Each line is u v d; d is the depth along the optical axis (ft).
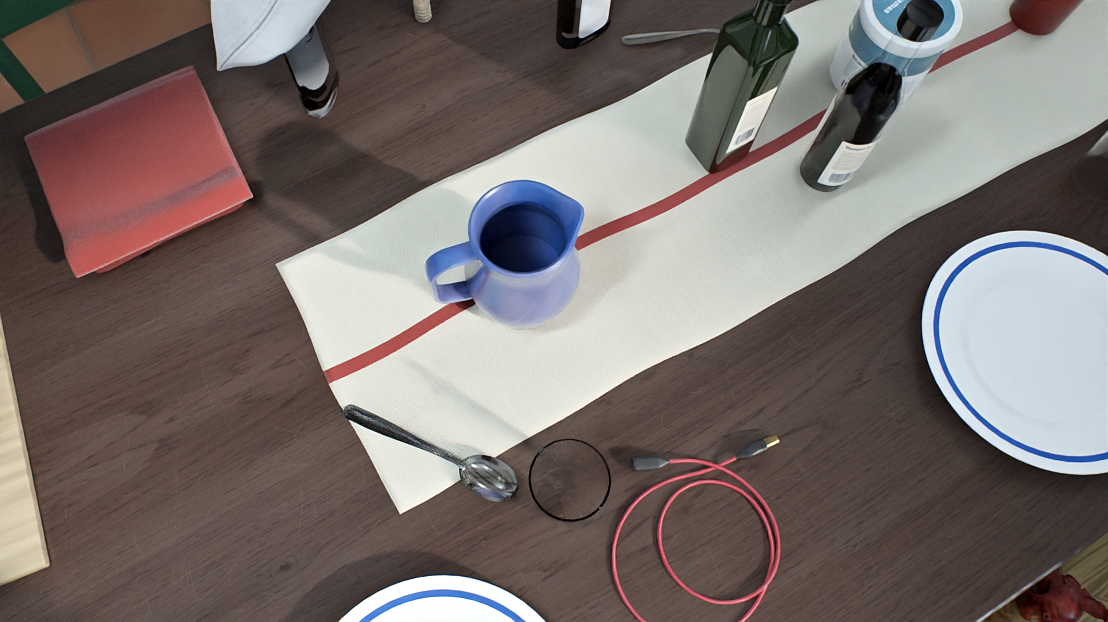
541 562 2.552
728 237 2.961
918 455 2.678
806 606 2.509
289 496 2.623
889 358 2.799
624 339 2.817
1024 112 3.160
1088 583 3.479
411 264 2.918
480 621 2.442
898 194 3.026
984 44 3.277
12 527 2.548
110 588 2.520
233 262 2.920
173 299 2.868
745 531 2.589
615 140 3.107
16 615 2.492
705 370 2.781
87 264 2.810
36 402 2.732
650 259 2.928
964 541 2.580
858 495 2.631
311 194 3.021
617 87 3.198
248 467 2.656
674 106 3.163
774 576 2.540
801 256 2.933
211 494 2.625
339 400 2.735
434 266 2.468
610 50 3.262
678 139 3.111
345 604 2.506
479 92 3.187
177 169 2.967
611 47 3.267
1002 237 2.899
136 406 2.728
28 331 2.823
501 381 2.762
